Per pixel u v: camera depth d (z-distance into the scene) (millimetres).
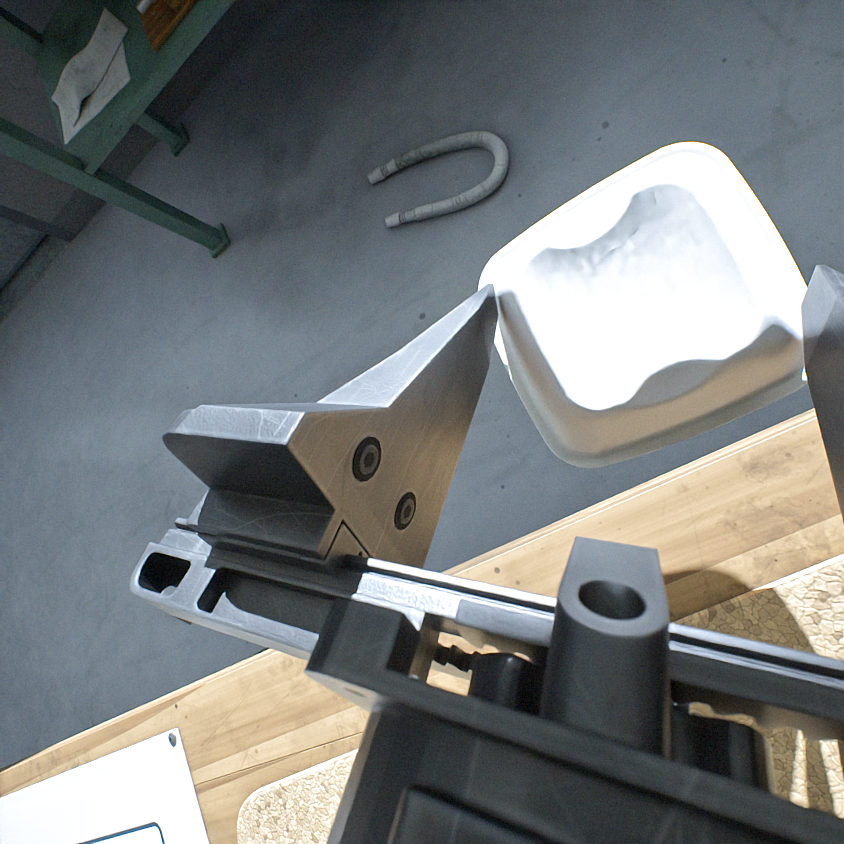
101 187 1143
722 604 142
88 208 1759
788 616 133
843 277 89
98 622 1666
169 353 1568
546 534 168
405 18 1221
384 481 89
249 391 1400
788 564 137
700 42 917
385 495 90
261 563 83
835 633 129
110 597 1643
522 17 1080
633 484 933
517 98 1077
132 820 254
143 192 1244
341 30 1312
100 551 1681
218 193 1500
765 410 844
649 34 959
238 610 82
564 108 1028
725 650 57
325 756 204
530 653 55
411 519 101
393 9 1238
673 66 937
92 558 1700
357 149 1268
